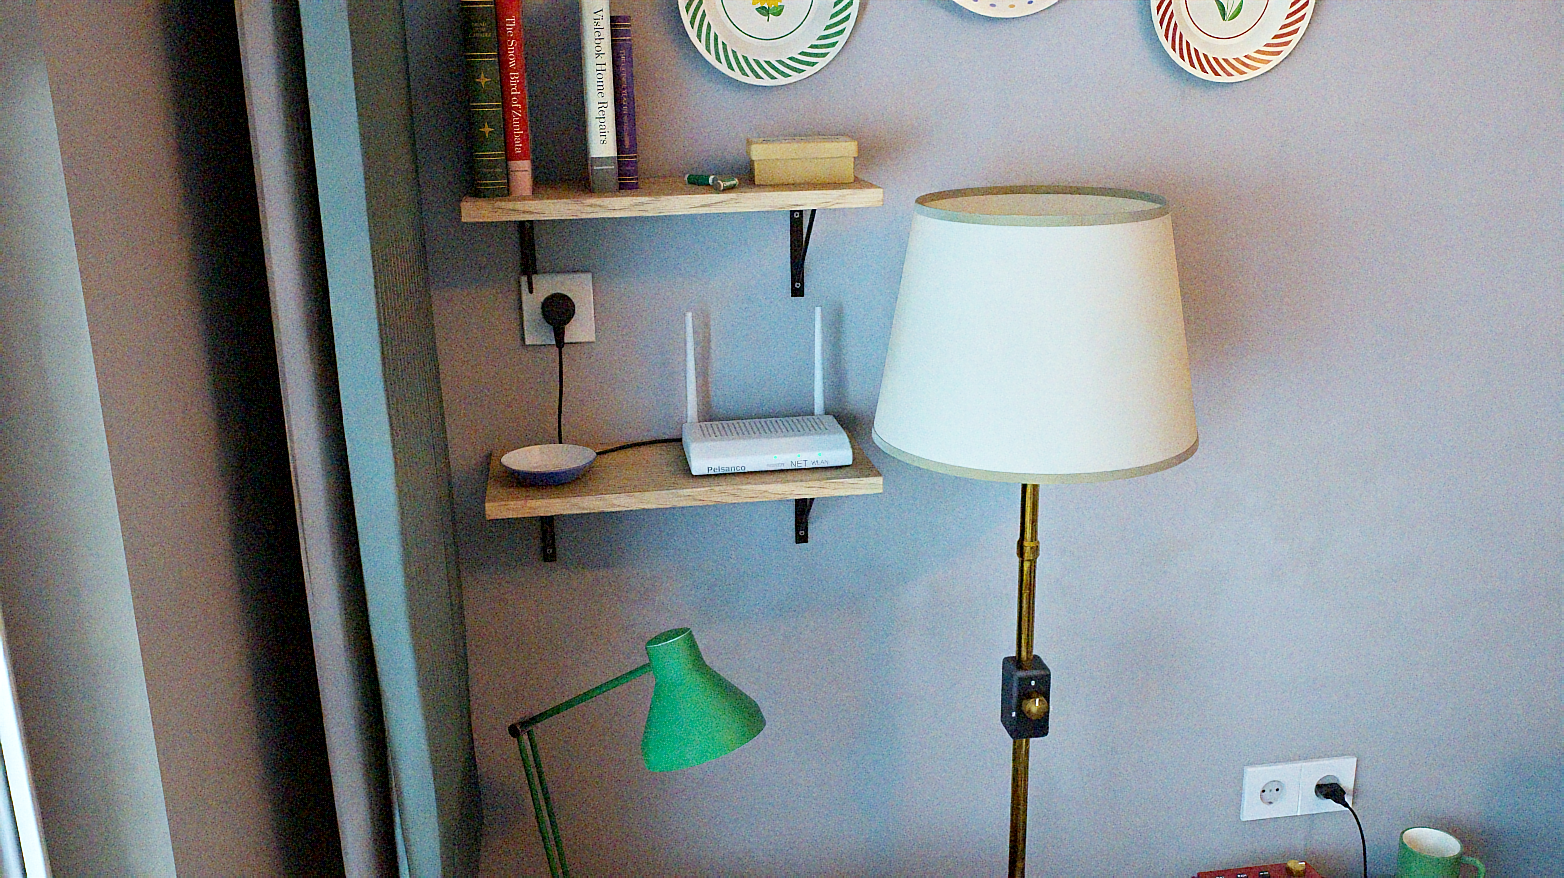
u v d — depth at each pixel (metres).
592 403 1.715
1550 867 2.141
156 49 1.123
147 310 1.056
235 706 1.241
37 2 0.869
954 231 1.429
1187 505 1.877
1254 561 1.916
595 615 1.792
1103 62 1.696
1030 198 1.642
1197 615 1.926
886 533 1.822
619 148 1.503
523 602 1.772
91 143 0.953
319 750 1.605
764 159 1.530
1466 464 1.925
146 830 1.026
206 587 1.171
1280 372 1.844
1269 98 1.740
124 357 0.995
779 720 1.873
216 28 1.329
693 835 1.901
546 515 1.527
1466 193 1.815
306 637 1.571
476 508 1.729
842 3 1.611
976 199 1.633
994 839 1.976
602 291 1.679
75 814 1.015
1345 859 2.078
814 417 1.693
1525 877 2.139
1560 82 1.792
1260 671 1.966
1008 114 1.695
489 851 1.861
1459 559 1.965
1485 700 2.038
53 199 0.899
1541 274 1.863
